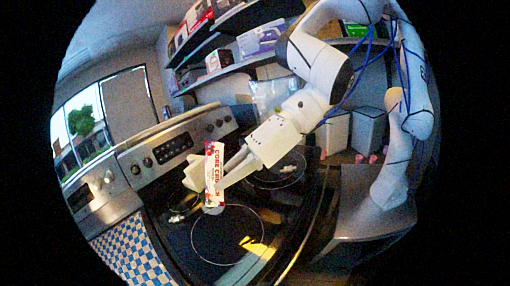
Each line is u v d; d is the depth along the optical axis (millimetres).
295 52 195
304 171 456
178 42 1079
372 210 201
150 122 2109
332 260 332
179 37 1037
